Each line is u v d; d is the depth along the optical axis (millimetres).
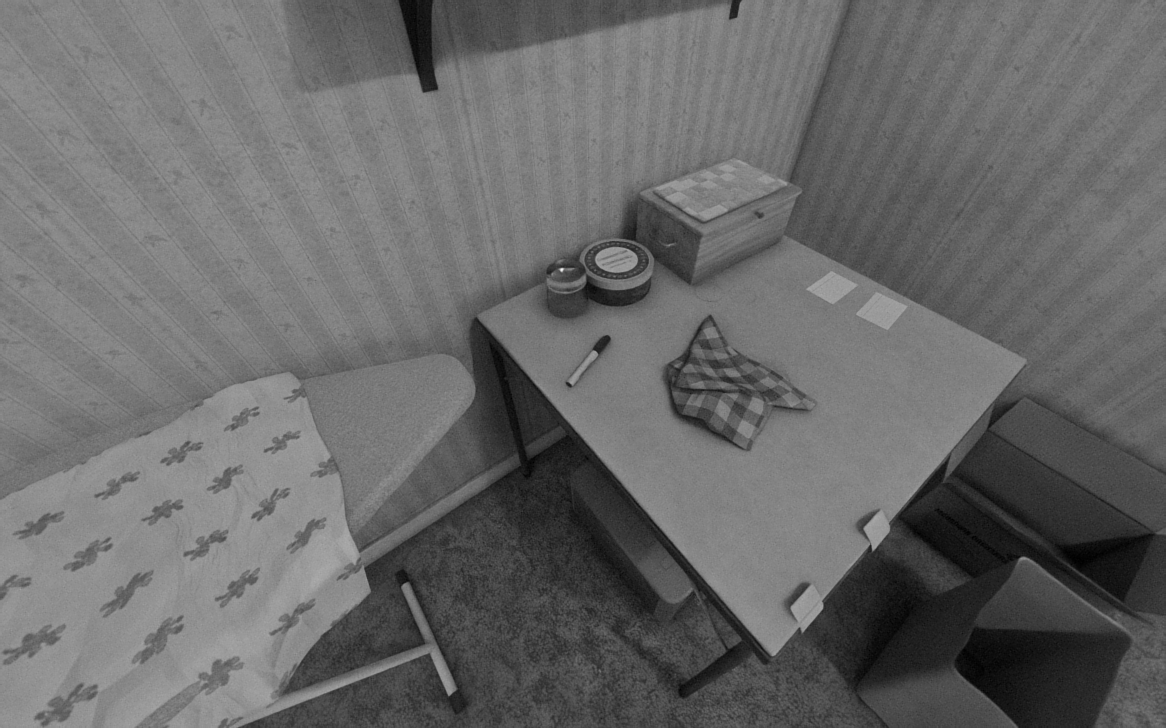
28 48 424
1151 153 855
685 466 682
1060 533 1243
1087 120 901
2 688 380
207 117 528
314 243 684
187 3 468
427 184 738
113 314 584
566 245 1020
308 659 1124
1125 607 875
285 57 539
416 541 1318
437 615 1185
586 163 916
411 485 1196
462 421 1168
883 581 1218
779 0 976
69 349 578
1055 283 1056
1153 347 974
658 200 957
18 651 397
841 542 601
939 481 1205
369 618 1183
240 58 516
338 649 1137
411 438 540
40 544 460
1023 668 979
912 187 1202
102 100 471
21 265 506
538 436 1456
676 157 1072
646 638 1140
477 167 775
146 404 673
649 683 1077
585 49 768
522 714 1042
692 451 700
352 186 670
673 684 1074
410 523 1279
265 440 539
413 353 932
